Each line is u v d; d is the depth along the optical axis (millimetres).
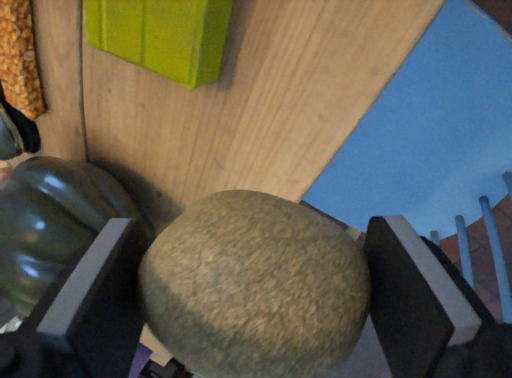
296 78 116
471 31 288
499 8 545
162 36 108
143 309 57
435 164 420
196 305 51
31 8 148
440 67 334
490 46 286
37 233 145
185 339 51
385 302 61
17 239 147
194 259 54
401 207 496
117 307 54
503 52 282
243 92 130
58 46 160
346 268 58
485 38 284
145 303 56
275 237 57
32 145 250
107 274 51
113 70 154
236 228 58
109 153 208
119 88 161
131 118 173
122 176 219
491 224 376
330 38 100
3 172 336
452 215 458
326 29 99
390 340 57
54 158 180
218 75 130
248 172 160
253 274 52
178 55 111
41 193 161
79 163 199
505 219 887
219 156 162
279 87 122
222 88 133
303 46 106
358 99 110
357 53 99
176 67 115
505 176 367
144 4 102
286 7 99
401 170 453
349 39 97
